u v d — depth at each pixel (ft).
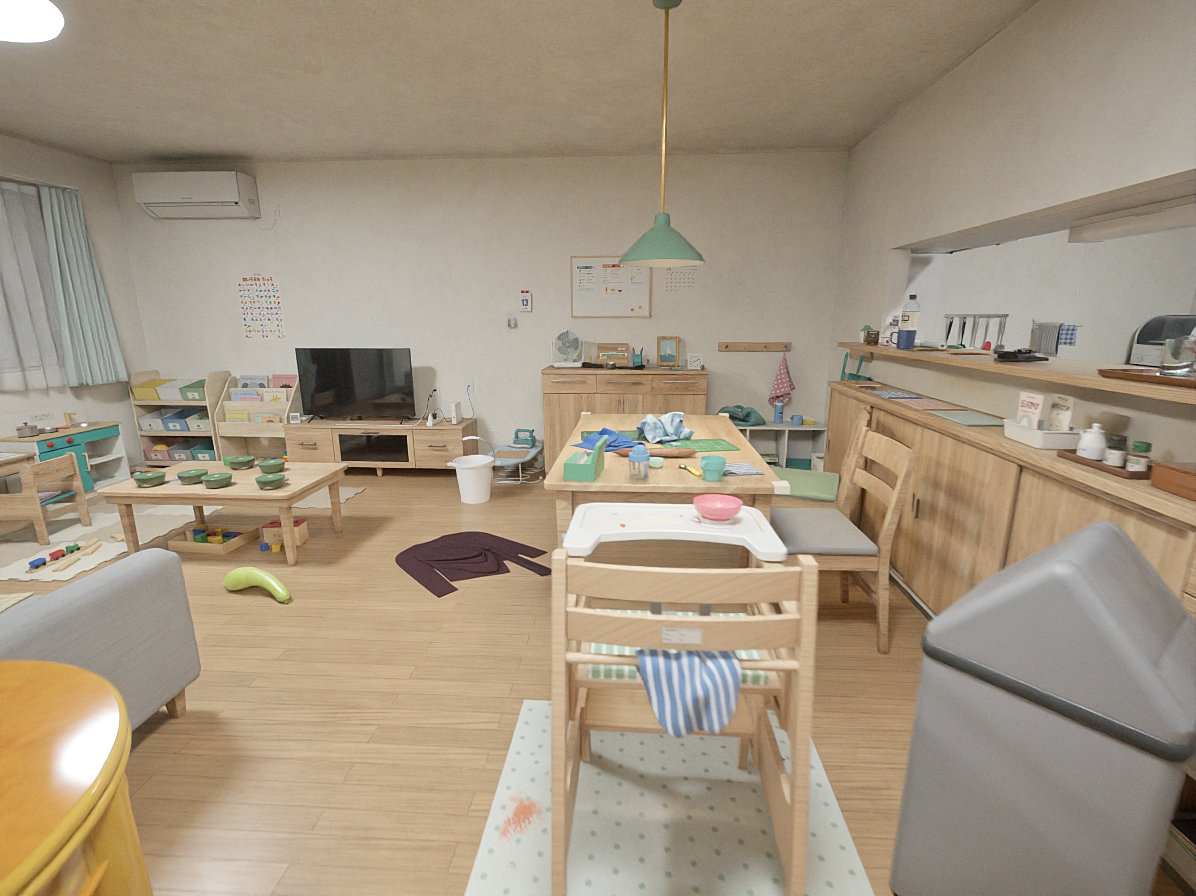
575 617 3.334
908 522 8.229
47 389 12.796
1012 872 3.375
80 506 10.958
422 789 4.956
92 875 2.042
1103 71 5.859
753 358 14.375
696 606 8.056
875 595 7.021
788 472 9.634
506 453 14.169
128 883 2.182
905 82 9.427
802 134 12.146
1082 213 7.061
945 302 13.767
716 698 3.182
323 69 8.902
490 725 5.727
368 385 14.261
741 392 14.597
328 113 10.848
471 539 10.443
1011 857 3.366
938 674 3.546
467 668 6.650
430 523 11.270
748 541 4.267
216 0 6.946
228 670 6.617
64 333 12.773
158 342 15.284
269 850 4.393
